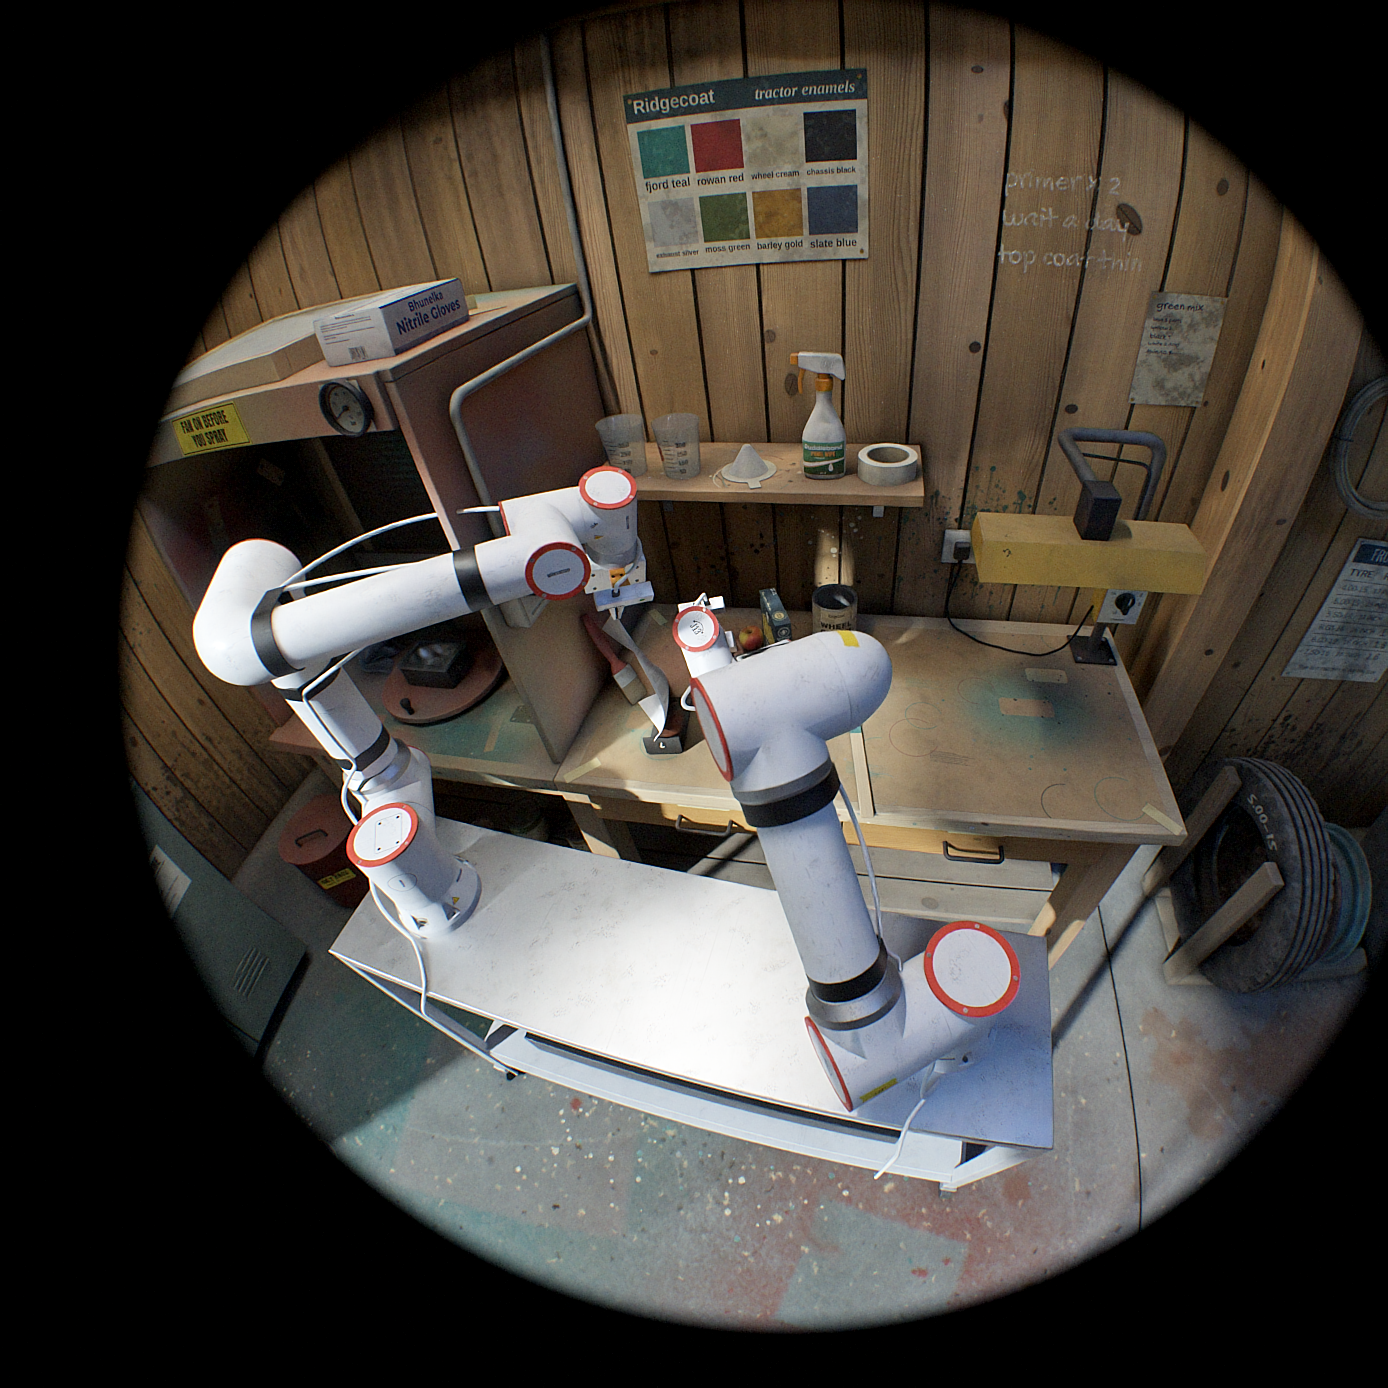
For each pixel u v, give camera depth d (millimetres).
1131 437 1018
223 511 1094
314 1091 1367
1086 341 1039
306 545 1328
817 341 1118
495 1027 1361
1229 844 1648
